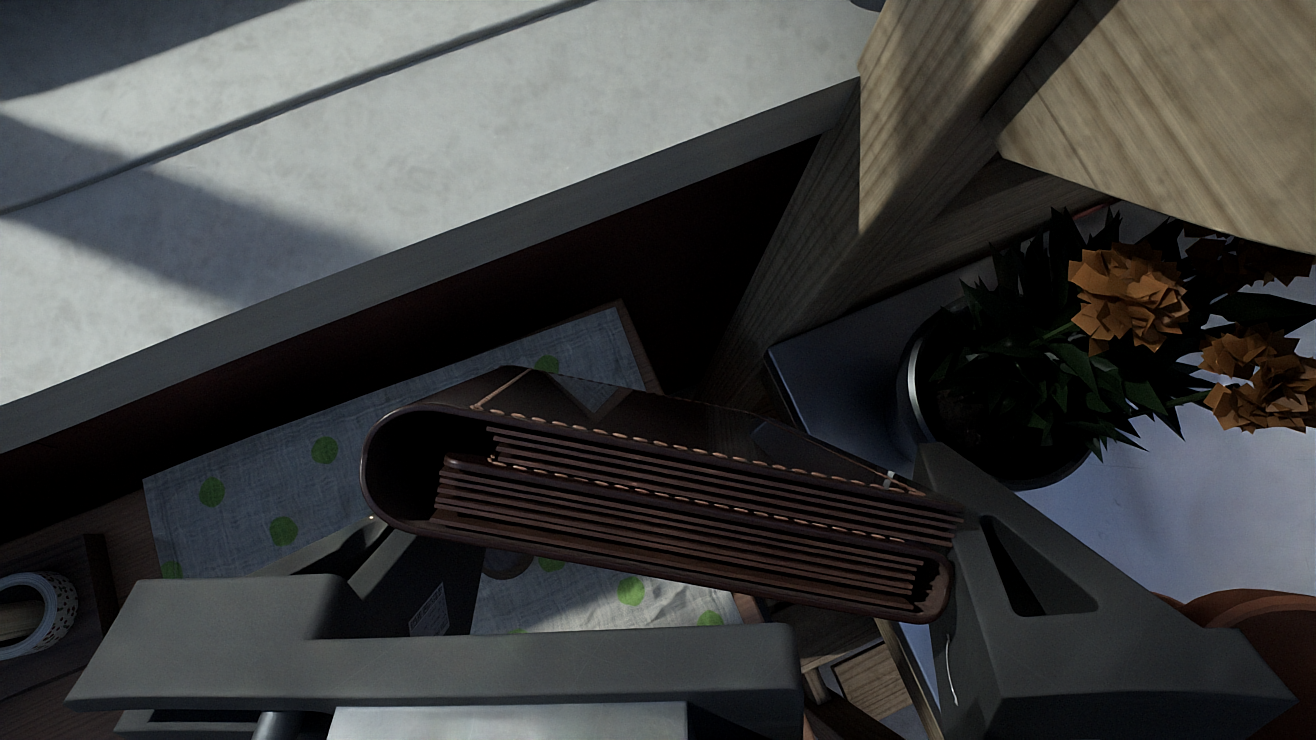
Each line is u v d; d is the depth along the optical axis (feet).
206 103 0.769
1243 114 0.480
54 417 0.797
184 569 1.341
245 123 0.774
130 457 1.434
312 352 1.359
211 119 0.764
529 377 0.600
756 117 0.822
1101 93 0.575
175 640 0.288
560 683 0.251
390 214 0.775
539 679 0.253
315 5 0.799
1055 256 0.926
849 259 1.067
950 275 1.497
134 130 0.761
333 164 0.776
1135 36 0.527
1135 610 0.315
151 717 0.301
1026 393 0.988
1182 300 0.728
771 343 1.532
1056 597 0.348
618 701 0.250
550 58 0.805
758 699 0.244
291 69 0.779
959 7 0.631
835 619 2.967
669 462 0.342
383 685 0.261
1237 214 0.507
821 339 1.462
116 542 1.354
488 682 0.255
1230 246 0.776
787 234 1.218
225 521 1.363
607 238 1.418
